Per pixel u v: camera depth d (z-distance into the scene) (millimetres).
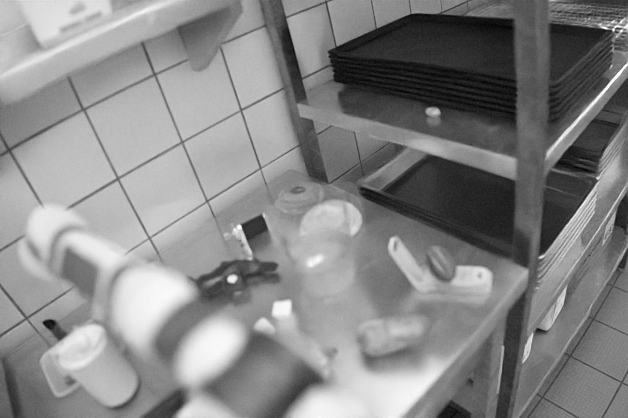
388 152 1338
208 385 225
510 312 805
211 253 889
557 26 831
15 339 784
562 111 652
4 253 731
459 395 1200
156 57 811
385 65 881
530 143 589
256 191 1045
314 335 661
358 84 958
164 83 839
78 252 331
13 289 758
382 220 848
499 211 1041
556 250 855
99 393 586
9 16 621
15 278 756
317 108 954
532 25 494
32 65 464
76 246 339
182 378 259
